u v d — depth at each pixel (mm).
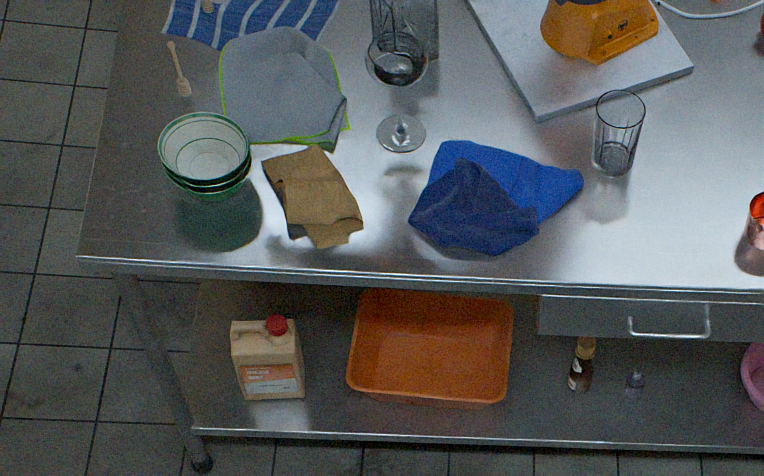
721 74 2298
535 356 2718
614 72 2258
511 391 2670
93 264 2022
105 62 3277
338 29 2279
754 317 2150
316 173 2105
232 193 2051
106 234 2029
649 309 2127
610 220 2122
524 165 2132
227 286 2744
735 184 2179
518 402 2659
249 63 2211
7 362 2841
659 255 2094
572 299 2099
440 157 2149
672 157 2198
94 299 2938
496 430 2622
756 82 2294
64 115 3185
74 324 2901
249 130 2152
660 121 2235
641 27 2298
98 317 2915
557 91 2227
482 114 2213
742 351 2763
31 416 2782
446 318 2682
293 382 2552
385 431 2601
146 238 2032
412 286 2065
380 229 2077
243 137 2034
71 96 3216
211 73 2206
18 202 3050
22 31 3300
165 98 2171
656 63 2275
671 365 2732
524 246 2083
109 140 2119
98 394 2820
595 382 2697
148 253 2018
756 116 2256
